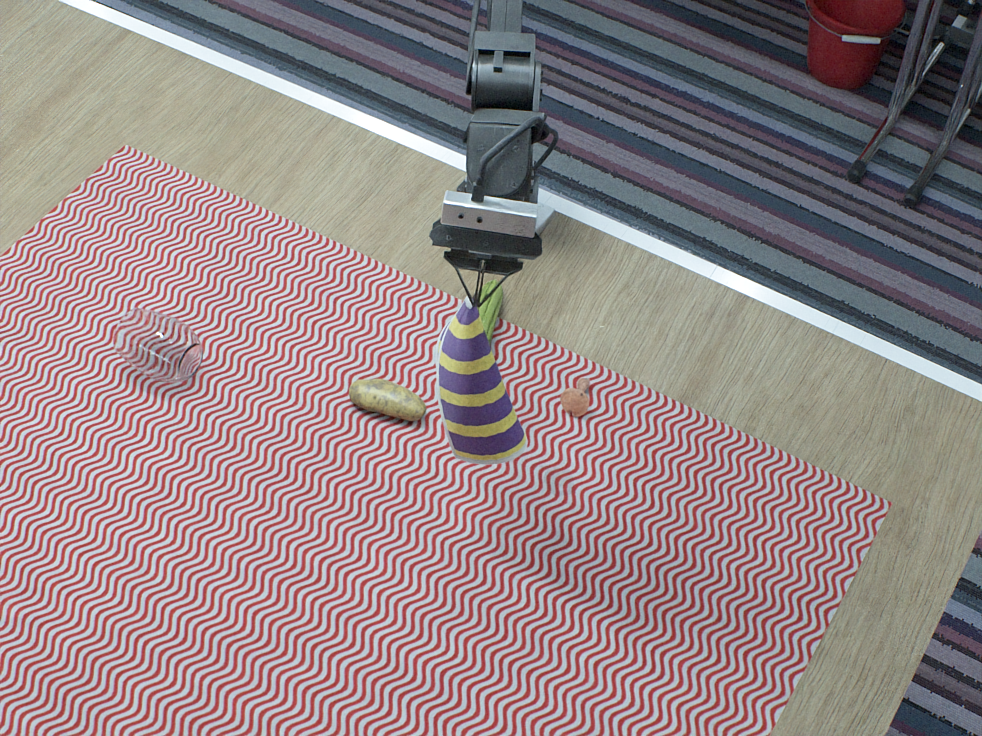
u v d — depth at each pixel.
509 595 1.750
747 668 1.697
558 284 2.070
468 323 1.562
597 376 1.966
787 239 3.206
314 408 1.916
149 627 1.703
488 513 1.823
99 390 1.922
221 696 1.651
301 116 2.276
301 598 1.737
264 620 1.716
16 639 1.684
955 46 3.679
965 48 3.676
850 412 1.943
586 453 1.886
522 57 1.518
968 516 1.842
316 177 2.191
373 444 1.883
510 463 1.872
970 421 1.940
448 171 2.207
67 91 2.302
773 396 1.956
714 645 1.715
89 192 2.156
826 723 1.655
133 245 2.090
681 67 3.569
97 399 1.913
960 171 3.374
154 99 2.294
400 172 2.203
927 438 1.920
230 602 1.729
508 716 1.649
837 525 1.827
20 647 1.678
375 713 1.646
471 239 1.506
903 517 1.839
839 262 3.168
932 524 1.833
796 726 1.652
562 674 1.685
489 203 1.442
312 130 2.257
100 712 1.631
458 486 1.847
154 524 1.794
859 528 1.825
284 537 1.790
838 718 1.659
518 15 1.569
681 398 1.949
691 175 3.324
